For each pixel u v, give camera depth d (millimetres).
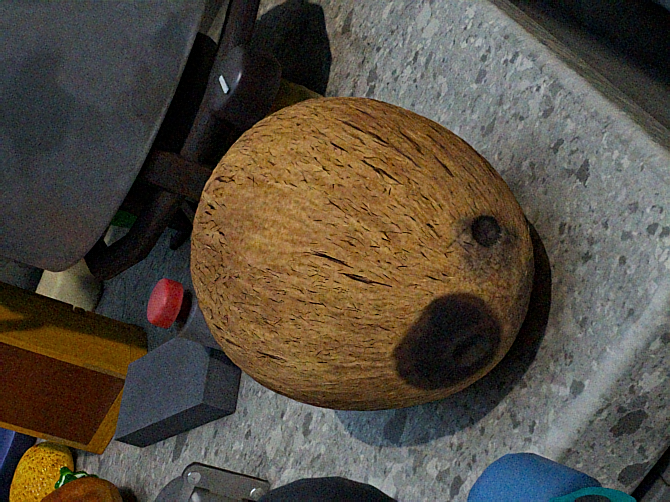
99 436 701
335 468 441
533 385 349
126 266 551
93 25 459
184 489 471
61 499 614
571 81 388
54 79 457
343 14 596
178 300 499
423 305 310
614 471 345
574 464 337
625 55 852
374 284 310
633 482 351
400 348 316
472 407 374
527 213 383
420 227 312
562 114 384
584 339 334
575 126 375
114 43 464
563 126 381
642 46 949
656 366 325
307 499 71
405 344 315
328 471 445
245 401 539
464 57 460
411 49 507
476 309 315
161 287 502
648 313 316
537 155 389
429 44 493
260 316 328
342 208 315
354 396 337
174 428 592
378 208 314
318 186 320
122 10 465
